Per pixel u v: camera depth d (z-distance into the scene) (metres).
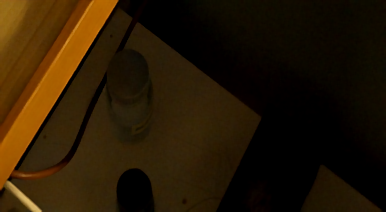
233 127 0.868
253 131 0.864
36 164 0.873
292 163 0.778
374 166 0.838
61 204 0.852
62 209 0.850
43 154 0.876
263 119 0.800
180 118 0.878
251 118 0.870
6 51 0.456
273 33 0.811
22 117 0.434
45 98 0.451
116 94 0.800
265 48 0.839
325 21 0.739
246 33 0.846
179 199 0.842
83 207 0.849
